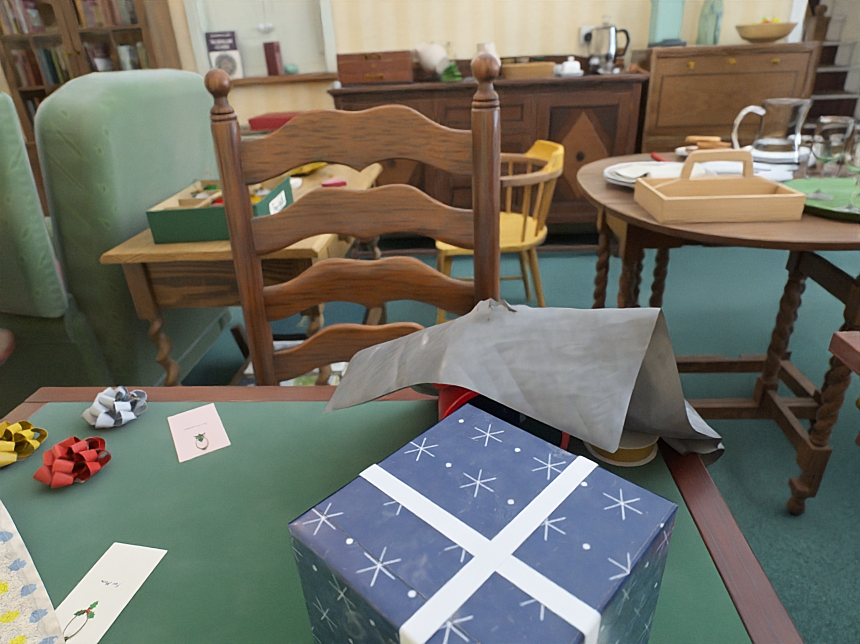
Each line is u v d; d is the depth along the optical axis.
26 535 0.460
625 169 1.377
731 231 1.011
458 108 2.681
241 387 0.658
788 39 2.860
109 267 1.213
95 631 0.376
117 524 0.467
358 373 0.489
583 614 0.234
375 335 0.927
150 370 1.435
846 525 1.270
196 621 0.381
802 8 2.796
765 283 2.563
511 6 2.892
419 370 0.425
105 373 1.324
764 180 1.115
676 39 2.612
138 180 1.237
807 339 2.068
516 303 2.494
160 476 0.521
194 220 1.094
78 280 1.223
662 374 0.434
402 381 0.430
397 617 0.239
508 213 2.293
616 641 0.275
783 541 1.241
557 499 0.296
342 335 0.928
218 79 0.762
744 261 2.831
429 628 0.232
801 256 1.280
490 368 0.408
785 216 1.053
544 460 0.325
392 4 2.920
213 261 1.112
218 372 2.062
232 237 0.843
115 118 1.121
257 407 0.619
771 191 1.122
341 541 0.278
